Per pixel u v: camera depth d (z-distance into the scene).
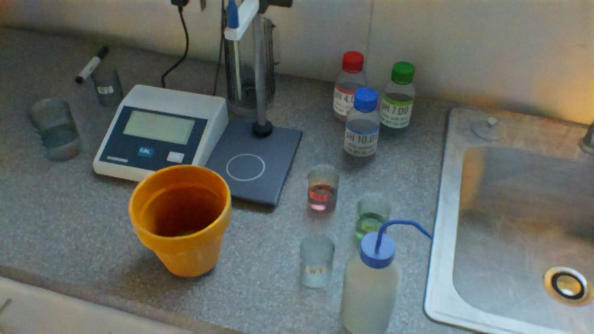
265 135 1.008
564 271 1.014
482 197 1.100
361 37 1.134
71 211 0.904
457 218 0.886
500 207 1.103
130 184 0.949
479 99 1.152
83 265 0.824
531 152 1.004
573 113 1.110
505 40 1.047
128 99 1.011
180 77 1.187
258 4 0.816
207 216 0.838
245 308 0.769
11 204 0.916
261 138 1.007
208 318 0.757
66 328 0.926
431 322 0.751
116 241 0.857
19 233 0.870
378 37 1.122
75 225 0.882
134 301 0.778
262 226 0.878
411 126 1.061
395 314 0.761
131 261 0.829
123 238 0.862
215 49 1.268
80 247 0.849
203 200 0.823
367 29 1.118
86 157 1.000
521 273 1.011
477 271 1.015
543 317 0.944
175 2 1.146
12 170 0.976
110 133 0.973
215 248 0.775
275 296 0.783
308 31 1.162
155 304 0.774
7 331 0.910
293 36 1.181
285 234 0.866
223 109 1.009
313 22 1.143
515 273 1.011
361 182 0.950
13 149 1.017
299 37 1.179
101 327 0.877
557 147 1.011
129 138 0.964
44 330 0.964
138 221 0.756
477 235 1.077
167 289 0.792
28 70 1.210
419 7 1.052
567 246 1.056
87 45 1.286
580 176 1.004
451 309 0.763
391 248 0.643
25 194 0.933
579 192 1.026
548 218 1.085
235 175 0.936
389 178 0.957
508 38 1.042
